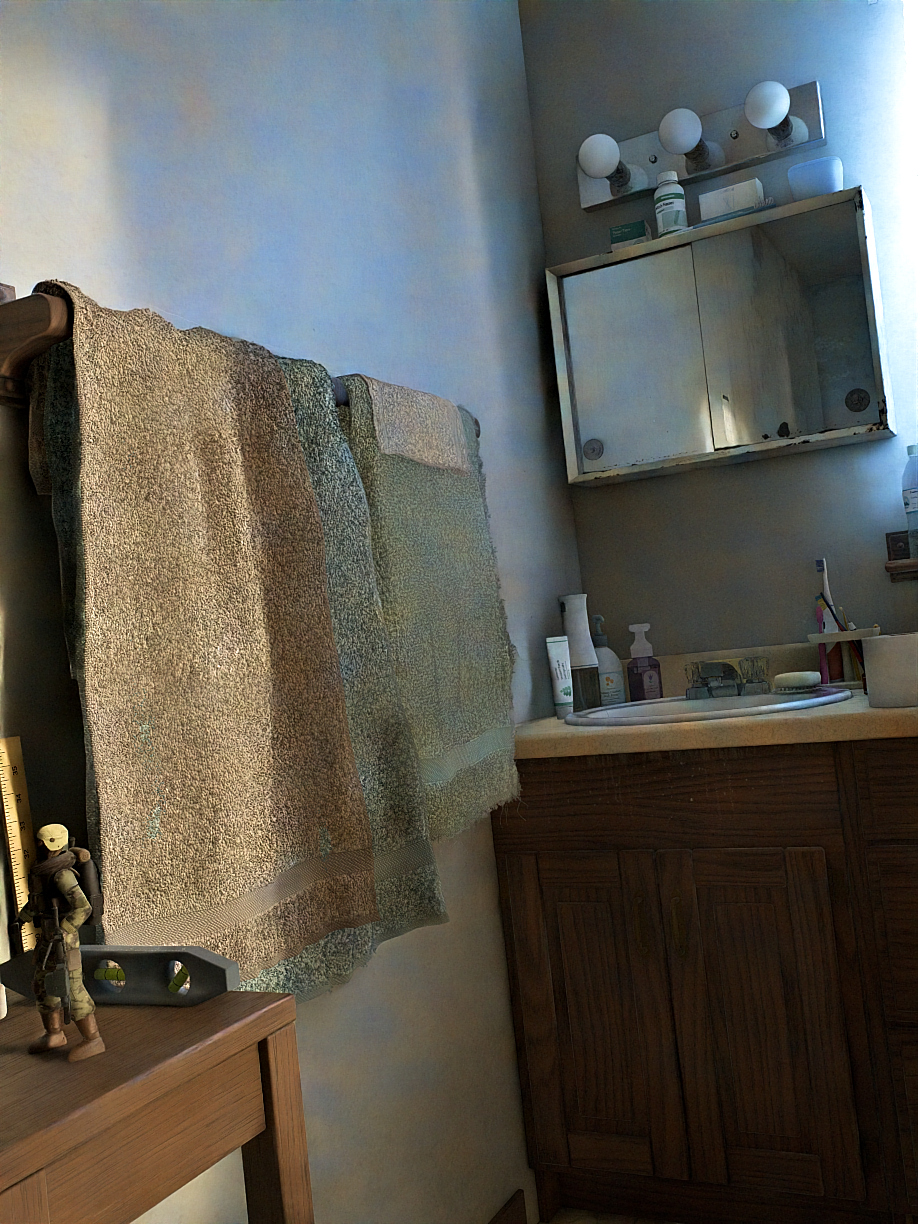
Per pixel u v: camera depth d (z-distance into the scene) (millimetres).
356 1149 1502
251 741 1167
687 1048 1774
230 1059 848
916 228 2131
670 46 2328
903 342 2144
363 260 1771
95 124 1280
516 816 1916
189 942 1114
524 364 2291
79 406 1073
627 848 1831
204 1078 822
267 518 1316
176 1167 789
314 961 1302
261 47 1587
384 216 1845
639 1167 1813
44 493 1103
